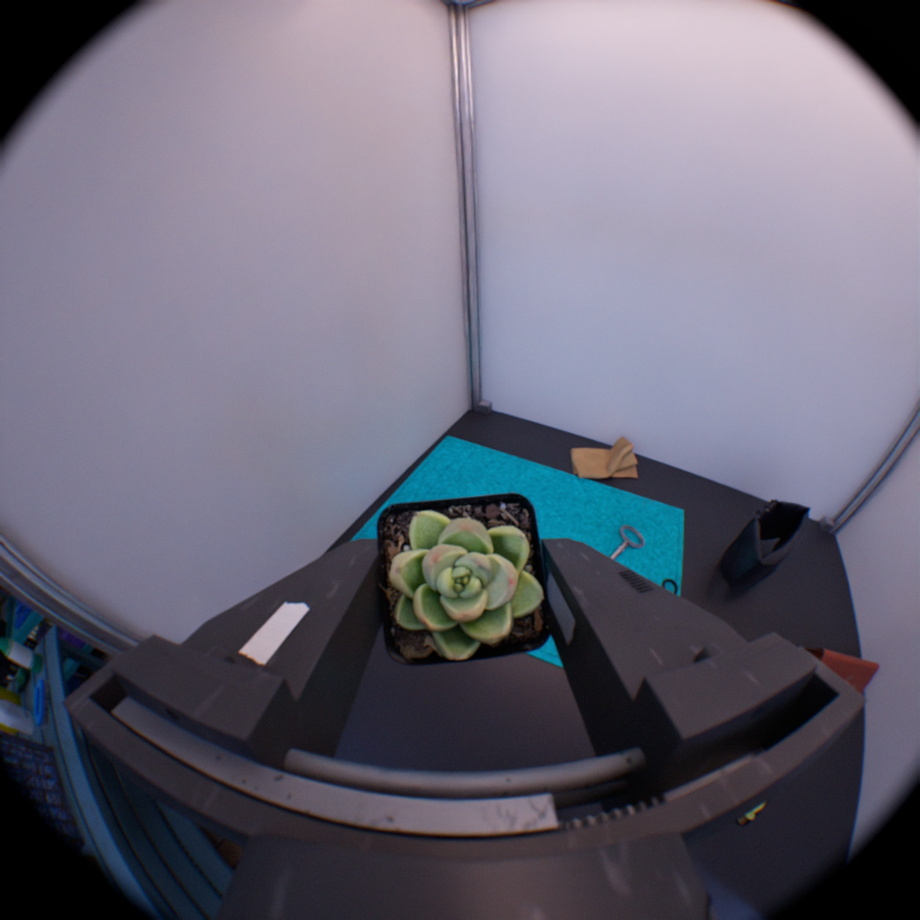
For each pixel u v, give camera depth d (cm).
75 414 13.0
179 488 24.7
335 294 35.6
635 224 38.2
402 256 43.0
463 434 74.0
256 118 15.1
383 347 47.4
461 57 26.1
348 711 5.4
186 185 14.1
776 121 12.9
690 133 22.8
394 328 48.0
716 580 39.6
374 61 19.3
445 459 66.7
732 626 32.9
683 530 48.0
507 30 20.7
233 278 23.2
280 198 23.0
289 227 25.8
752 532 33.7
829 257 20.5
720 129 19.6
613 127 28.5
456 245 53.4
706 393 48.4
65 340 10.5
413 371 56.6
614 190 36.1
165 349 19.7
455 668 34.9
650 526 49.6
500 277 57.8
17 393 7.3
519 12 17.1
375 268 39.5
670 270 39.8
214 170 15.5
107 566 17.2
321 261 31.6
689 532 47.9
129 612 19.3
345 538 51.9
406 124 30.0
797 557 38.3
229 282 23.0
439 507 11.0
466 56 26.5
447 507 11.0
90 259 9.9
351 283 37.1
